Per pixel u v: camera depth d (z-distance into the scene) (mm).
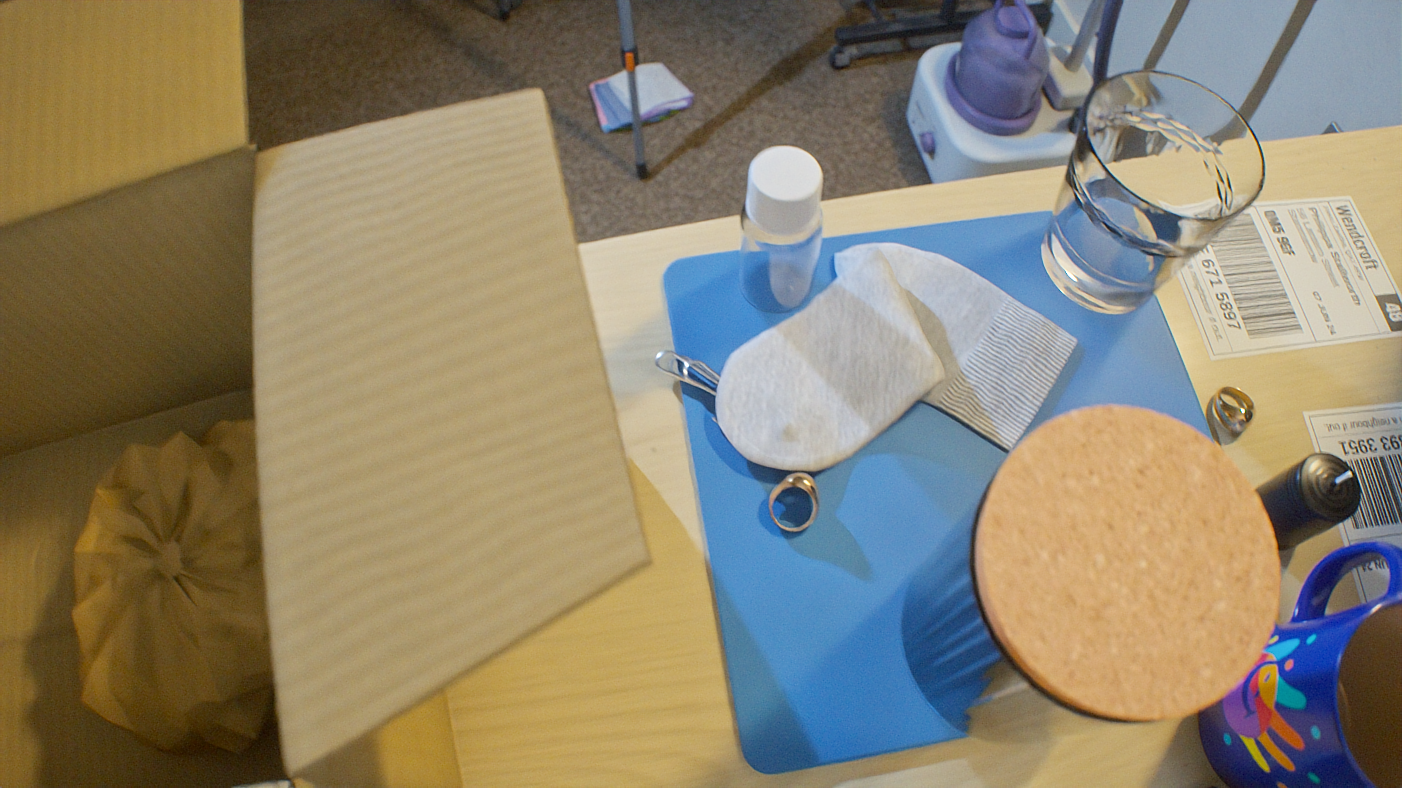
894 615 387
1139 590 248
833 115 1656
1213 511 256
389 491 236
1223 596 245
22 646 390
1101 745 361
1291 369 431
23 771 364
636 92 1466
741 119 1658
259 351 266
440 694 370
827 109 1662
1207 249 462
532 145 266
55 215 295
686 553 405
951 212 476
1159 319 442
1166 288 453
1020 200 478
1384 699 328
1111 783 355
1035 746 363
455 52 1768
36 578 404
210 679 319
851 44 1633
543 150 264
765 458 411
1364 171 484
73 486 424
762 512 409
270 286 275
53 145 298
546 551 218
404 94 1726
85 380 393
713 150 1629
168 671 323
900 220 474
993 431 418
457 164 271
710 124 1655
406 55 1774
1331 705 269
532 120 270
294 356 261
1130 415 270
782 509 409
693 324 449
